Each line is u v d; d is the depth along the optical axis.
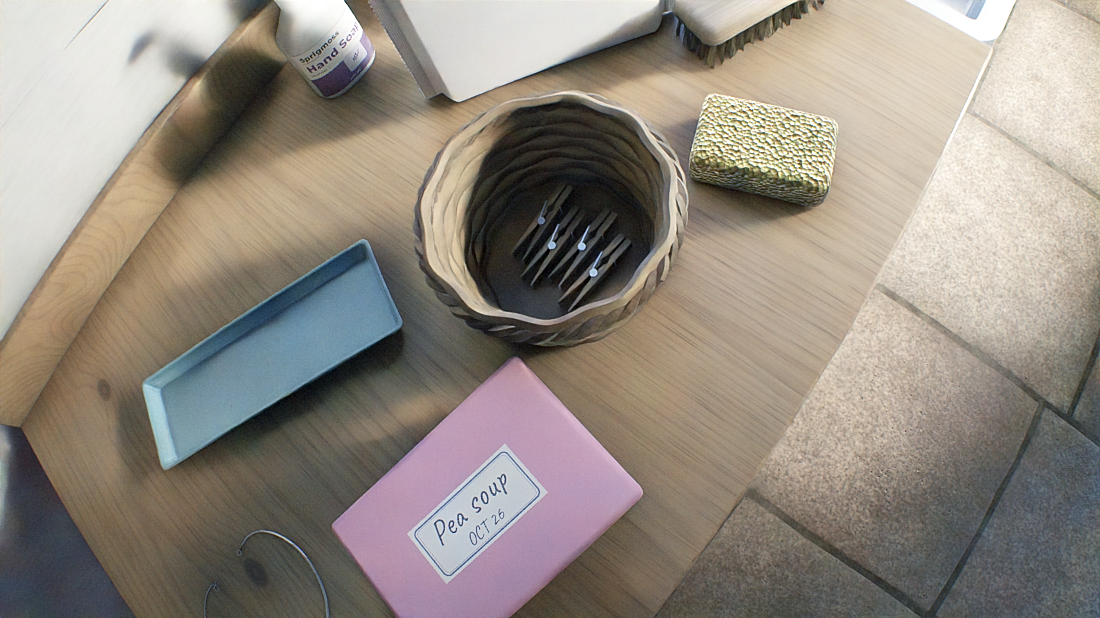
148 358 0.507
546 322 0.343
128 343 0.517
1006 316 1.222
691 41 0.495
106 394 0.505
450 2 0.412
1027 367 1.178
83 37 0.401
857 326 1.284
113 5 0.407
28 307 0.471
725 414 0.408
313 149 0.541
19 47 0.363
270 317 0.488
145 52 0.459
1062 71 1.370
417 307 0.472
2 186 0.407
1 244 0.431
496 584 0.332
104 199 0.490
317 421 0.458
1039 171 1.303
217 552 0.439
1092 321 1.172
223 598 0.427
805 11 0.491
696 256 0.445
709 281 0.438
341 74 0.533
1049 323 1.195
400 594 0.339
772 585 1.155
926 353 1.236
